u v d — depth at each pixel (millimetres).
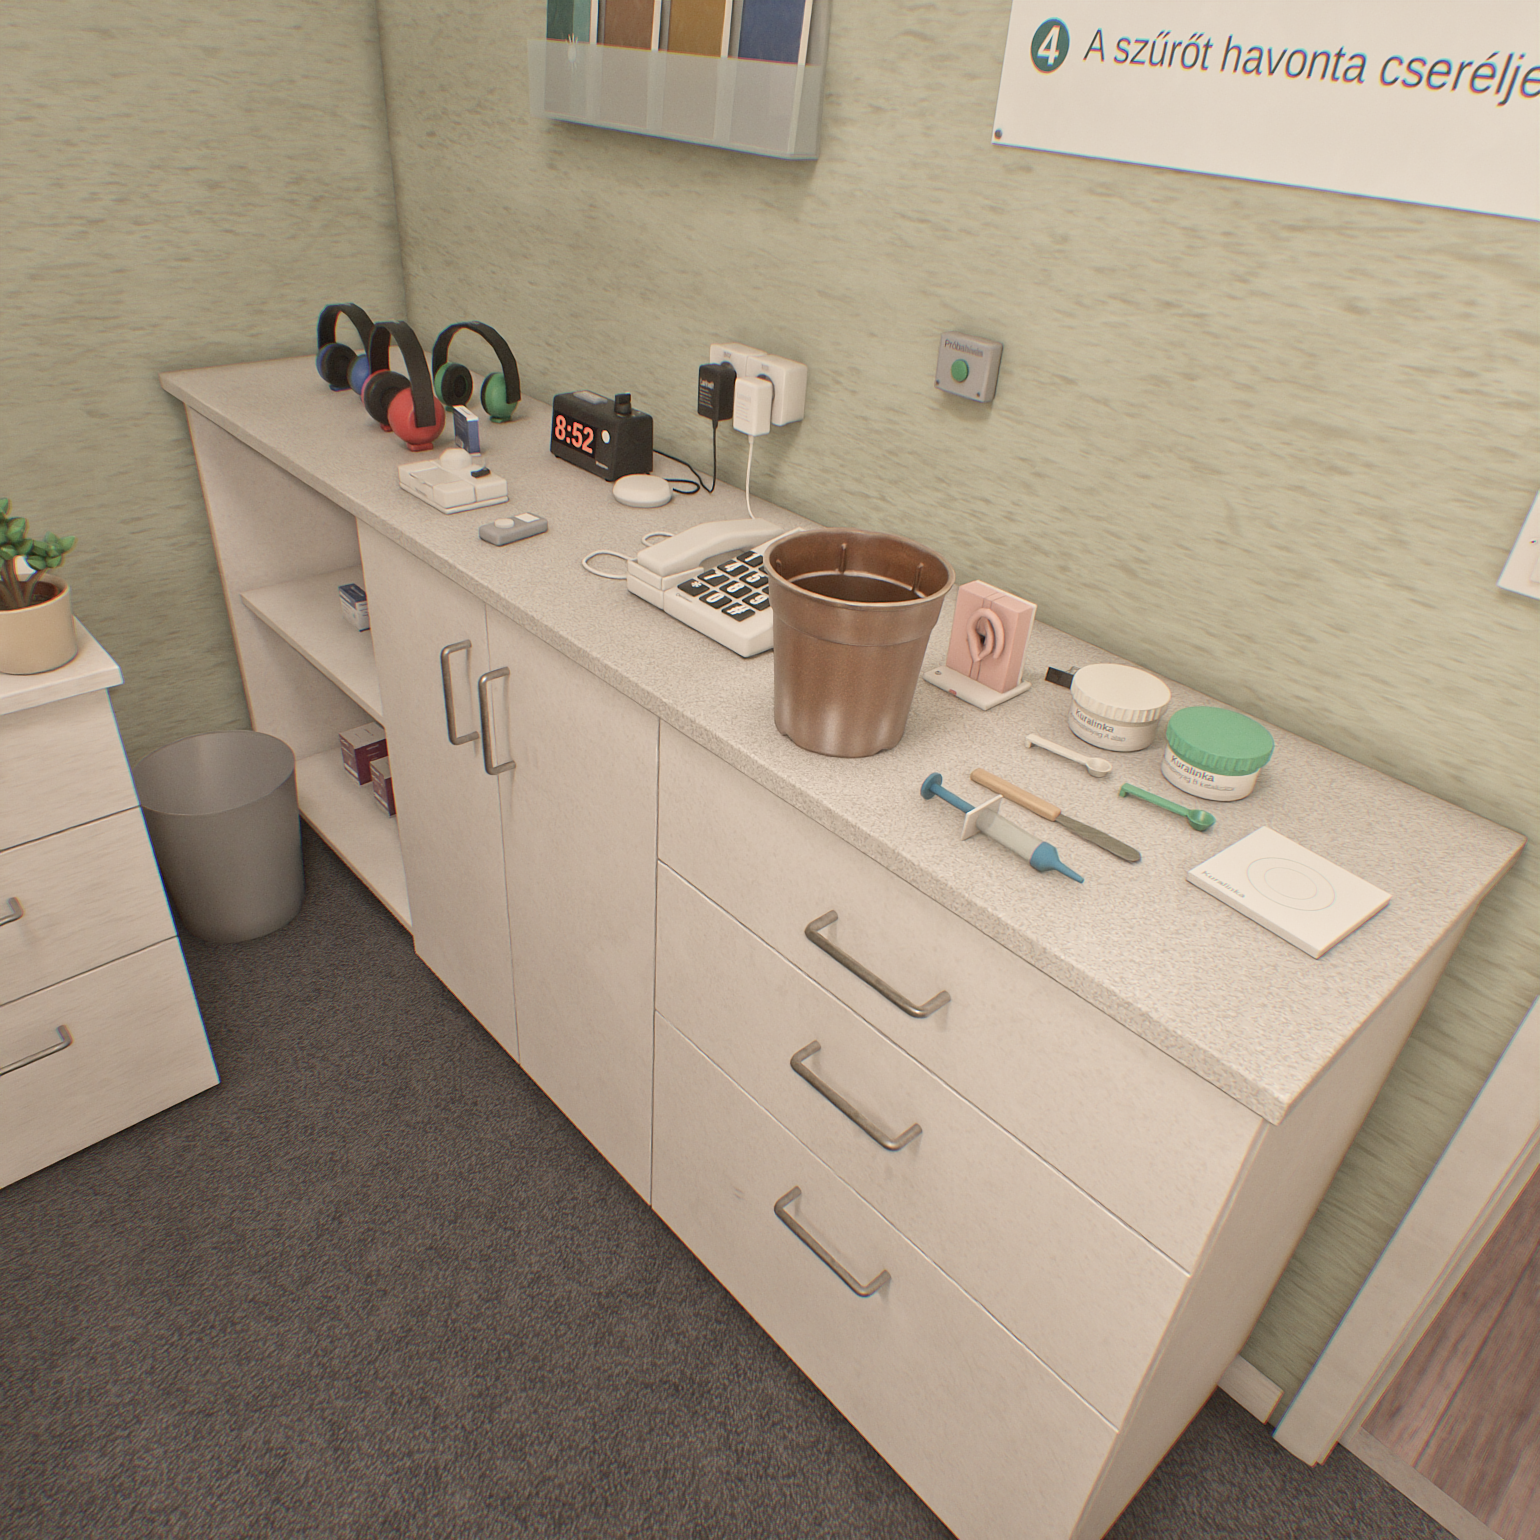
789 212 1339
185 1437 1314
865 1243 1137
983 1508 1139
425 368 1540
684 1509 1287
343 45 1826
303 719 2275
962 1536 1189
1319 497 1001
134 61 1650
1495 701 950
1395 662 1000
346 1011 1888
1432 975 1015
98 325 1766
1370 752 1043
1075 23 1017
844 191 1270
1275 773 1023
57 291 1710
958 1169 983
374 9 1833
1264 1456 1380
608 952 1348
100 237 1717
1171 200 1010
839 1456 1347
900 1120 1022
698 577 1210
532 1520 1267
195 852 1870
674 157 1448
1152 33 971
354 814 2168
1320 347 959
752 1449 1347
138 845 1468
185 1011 1629
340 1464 1302
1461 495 918
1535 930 987
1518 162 817
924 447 1307
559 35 1490
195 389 1781
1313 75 893
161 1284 1468
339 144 1887
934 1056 955
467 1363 1410
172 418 1898
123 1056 1592
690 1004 1241
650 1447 1341
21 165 1614
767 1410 1387
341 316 2013
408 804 1679
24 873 1383
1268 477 1028
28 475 1791
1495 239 845
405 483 1461
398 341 1529
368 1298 1472
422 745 1563
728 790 1050
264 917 2001
